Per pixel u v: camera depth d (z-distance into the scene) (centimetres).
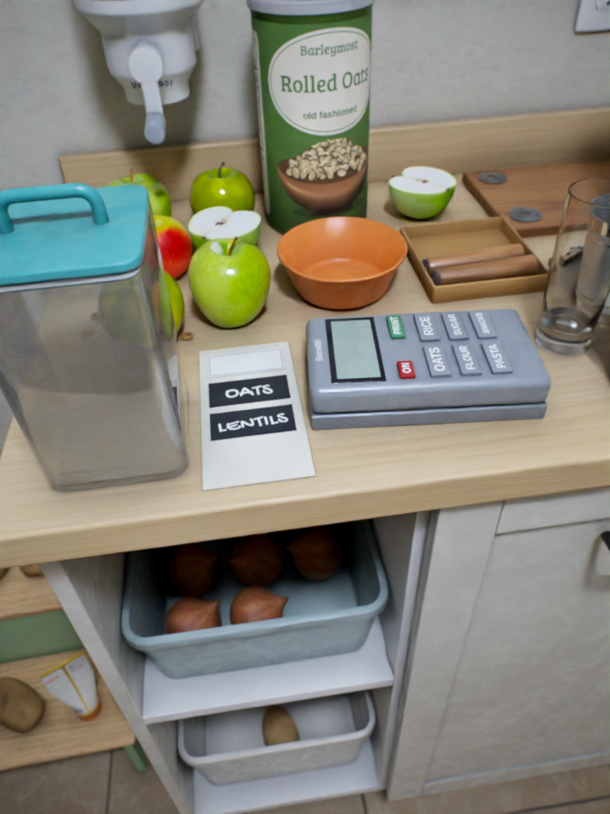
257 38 63.6
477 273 64.1
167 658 71.2
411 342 52.4
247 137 81.7
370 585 75.7
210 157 81.2
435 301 63.7
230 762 94.4
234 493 46.5
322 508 47.1
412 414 50.2
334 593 84.4
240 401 53.8
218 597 84.7
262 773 101.5
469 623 66.1
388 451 49.1
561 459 47.8
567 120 84.4
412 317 55.1
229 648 71.6
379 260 67.6
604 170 83.2
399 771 93.2
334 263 69.5
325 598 83.9
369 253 68.3
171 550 90.5
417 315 54.8
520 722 88.1
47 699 110.9
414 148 84.1
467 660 72.1
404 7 74.3
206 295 57.9
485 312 54.8
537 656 74.1
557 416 51.3
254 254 58.1
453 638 66.6
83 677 103.2
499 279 63.2
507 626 67.8
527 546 57.6
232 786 103.9
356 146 69.5
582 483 49.5
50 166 80.8
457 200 81.4
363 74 65.4
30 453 50.4
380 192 84.1
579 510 53.8
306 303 64.9
